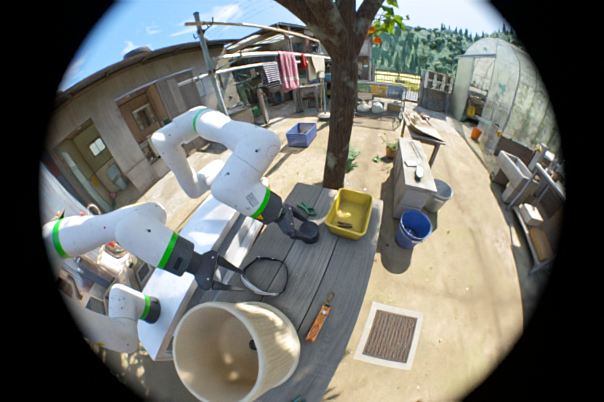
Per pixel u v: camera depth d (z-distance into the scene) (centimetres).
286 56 108.8
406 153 115.3
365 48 314.9
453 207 109.3
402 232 86.8
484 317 36.2
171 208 169.6
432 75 302.0
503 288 40.2
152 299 42.1
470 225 90.1
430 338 45.9
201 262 31.0
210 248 68.8
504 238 65.3
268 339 20.3
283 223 44.8
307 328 34.6
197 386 10.1
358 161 185.3
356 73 60.9
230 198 33.5
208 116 43.8
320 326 33.2
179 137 46.7
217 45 261.7
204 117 44.0
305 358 27.6
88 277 46.2
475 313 42.1
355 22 43.5
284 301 41.8
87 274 46.1
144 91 267.0
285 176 182.2
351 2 35.6
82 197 94.7
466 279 62.0
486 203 98.7
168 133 42.6
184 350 16.0
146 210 25.2
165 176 252.2
